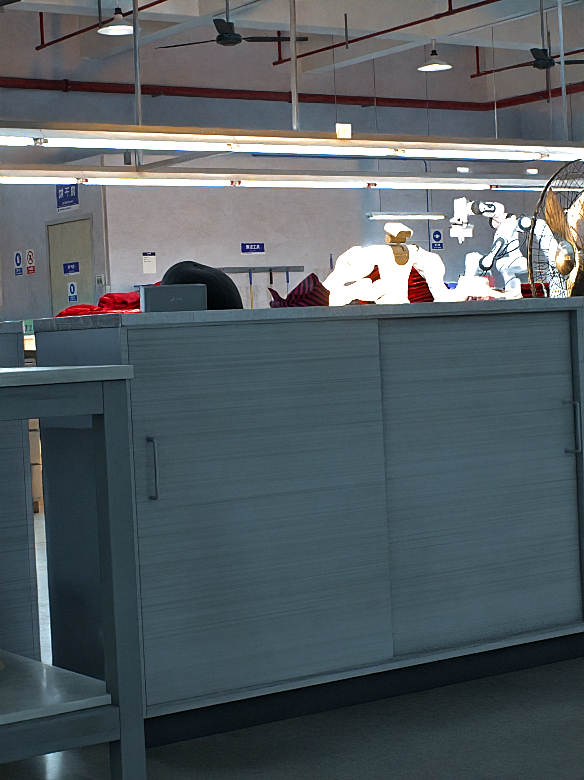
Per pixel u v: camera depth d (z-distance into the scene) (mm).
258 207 17211
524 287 12799
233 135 9537
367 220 21171
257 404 3531
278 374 3562
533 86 21592
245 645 3512
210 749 3370
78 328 3480
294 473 3586
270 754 3306
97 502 3007
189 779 3148
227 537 3487
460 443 3881
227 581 3487
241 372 3508
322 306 3621
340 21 17704
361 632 3689
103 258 16303
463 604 3885
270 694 3576
